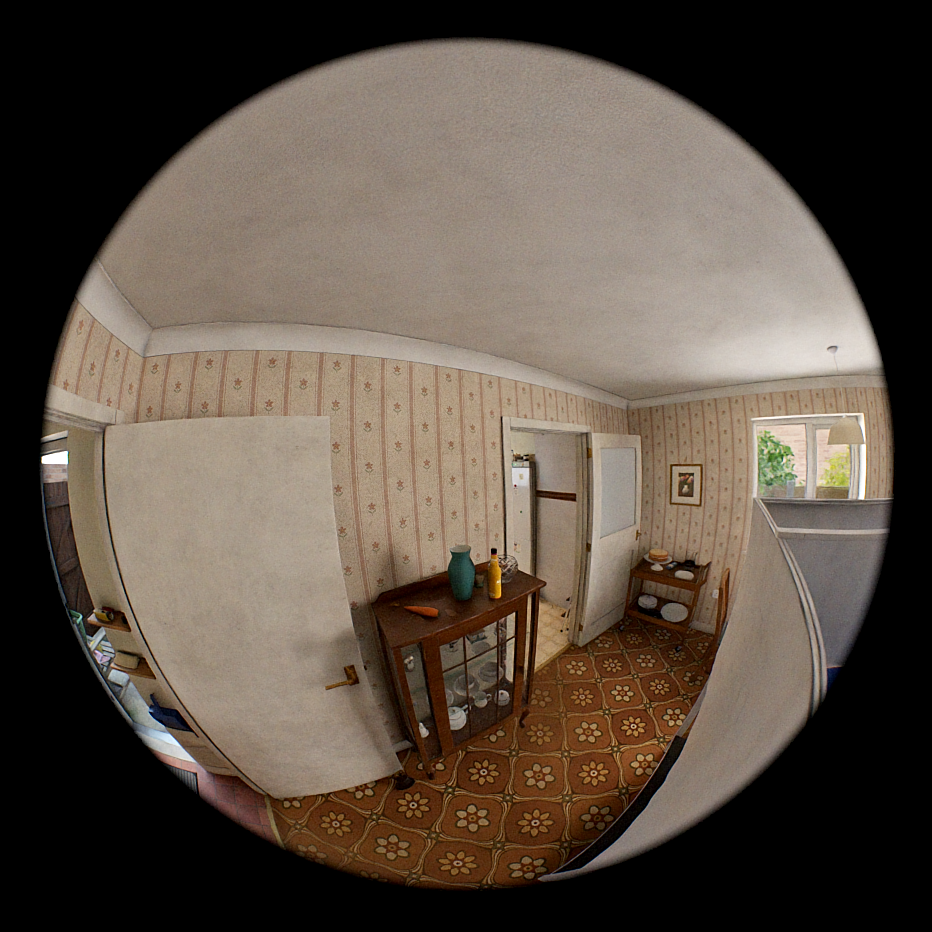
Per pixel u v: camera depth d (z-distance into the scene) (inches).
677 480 76.00
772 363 32.30
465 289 26.97
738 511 56.33
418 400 43.26
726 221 8.88
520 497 116.14
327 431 29.39
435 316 33.03
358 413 37.55
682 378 56.02
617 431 86.67
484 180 11.99
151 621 12.88
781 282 11.15
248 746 15.82
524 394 57.90
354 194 11.88
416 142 8.23
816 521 14.52
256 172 6.40
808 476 36.54
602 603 77.19
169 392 20.65
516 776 29.82
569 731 40.44
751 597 14.91
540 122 6.42
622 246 17.35
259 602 23.21
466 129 7.43
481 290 27.26
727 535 59.20
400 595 39.38
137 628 11.26
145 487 15.18
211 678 16.57
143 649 10.96
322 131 5.46
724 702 8.99
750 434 52.34
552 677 61.45
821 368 22.35
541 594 112.26
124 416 14.63
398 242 18.29
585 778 25.51
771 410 44.98
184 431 18.64
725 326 26.19
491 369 51.89
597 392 75.64
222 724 14.72
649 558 75.41
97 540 10.90
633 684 50.35
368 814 17.52
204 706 14.05
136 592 12.28
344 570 35.86
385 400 39.98
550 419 63.19
